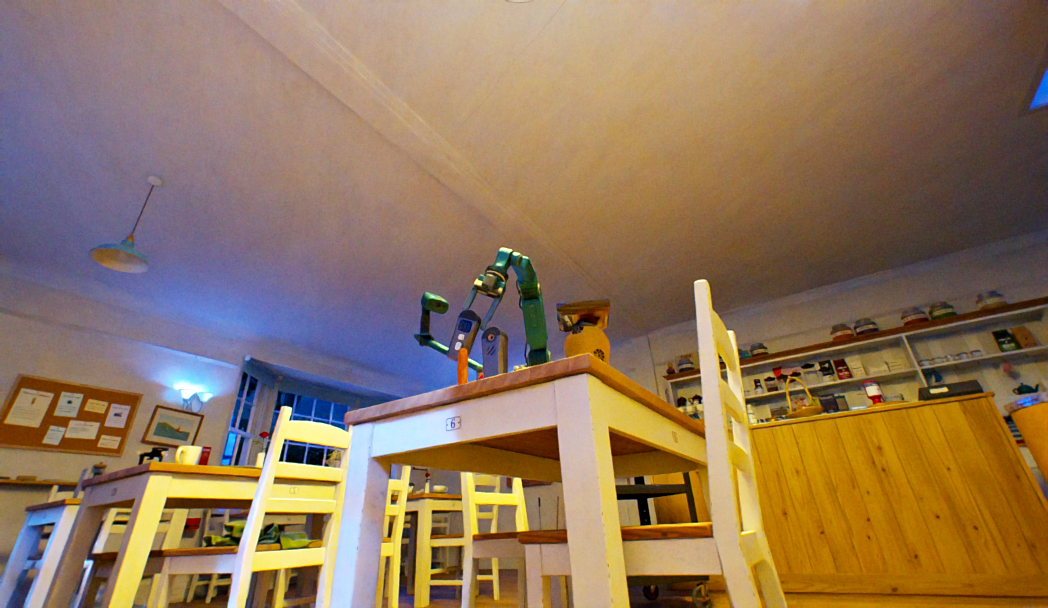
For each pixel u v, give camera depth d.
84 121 2.748
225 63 2.459
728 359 1.053
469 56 2.487
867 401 4.639
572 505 0.772
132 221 3.604
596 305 1.194
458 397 0.980
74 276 4.270
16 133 2.803
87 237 3.760
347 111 2.771
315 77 2.520
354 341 6.001
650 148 3.159
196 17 2.238
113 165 3.072
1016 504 2.658
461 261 4.358
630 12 2.314
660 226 3.994
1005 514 2.667
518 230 3.893
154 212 3.520
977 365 4.284
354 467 1.095
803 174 3.472
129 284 4.455
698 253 4.426
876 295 4.951
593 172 3.347
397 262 4.321
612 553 0.729
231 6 2.168
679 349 5.928
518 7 2.266
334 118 2.812
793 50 2.544
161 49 2.374
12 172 3.086
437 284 4.737
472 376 7.564
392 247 4.094
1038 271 4.307
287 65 2.486
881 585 2.831
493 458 1.564
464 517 1.654
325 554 1.705
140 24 2.256
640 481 3.412
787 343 5.257
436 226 3.845
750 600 0.691
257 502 1.506
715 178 3.467
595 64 2.565
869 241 4.374
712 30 2.419
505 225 3.821
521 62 2.534
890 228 4.190
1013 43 2.568
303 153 3.054
